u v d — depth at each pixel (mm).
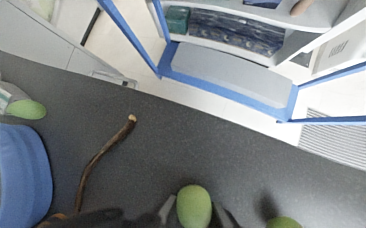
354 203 59
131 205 89
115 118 93
